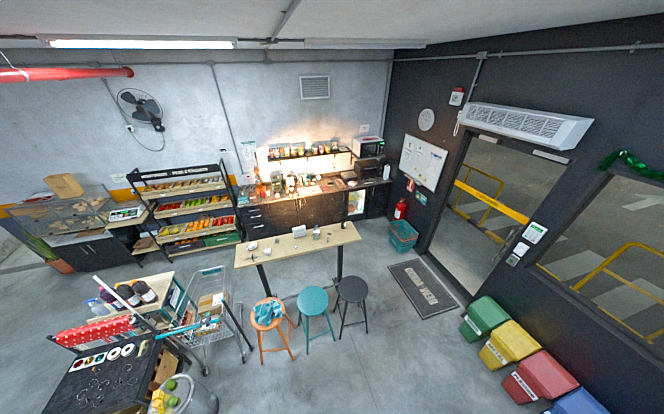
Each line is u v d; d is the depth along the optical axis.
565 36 1.409
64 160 2.702
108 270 3.315
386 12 0.958
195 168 2.941
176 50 2.434
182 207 3.272
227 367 2.213
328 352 2.314
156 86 2.560
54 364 2.261
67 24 1.075
